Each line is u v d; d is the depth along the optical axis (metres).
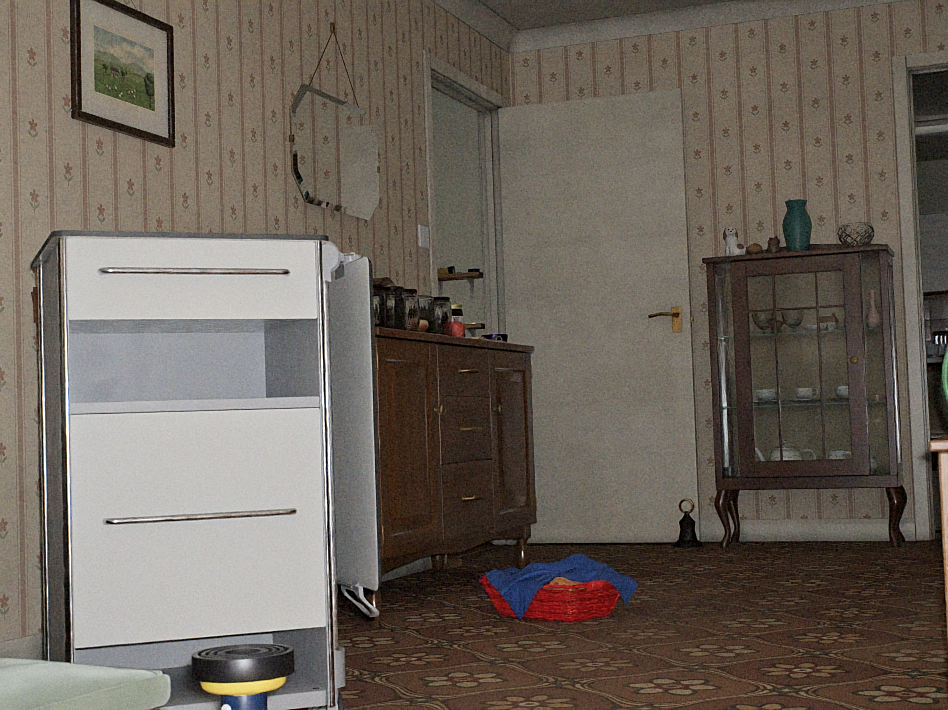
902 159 6.060
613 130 6.354
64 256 2.251
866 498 6.077
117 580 2.258
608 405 6.314
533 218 6.460
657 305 6.259
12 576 3.273
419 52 5.709
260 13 4.502
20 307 3.347
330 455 2.551
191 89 4.098
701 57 6.402
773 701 2.724
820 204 6.190
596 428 6.327
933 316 10.442
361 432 2.517
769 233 6.265
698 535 6.162
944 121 9.006
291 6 4.701
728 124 6.348
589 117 6.392
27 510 3.334
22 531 3.314
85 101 3.607
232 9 4.340
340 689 3.007
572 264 6.392
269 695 2.341
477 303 6.746
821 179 6.193
